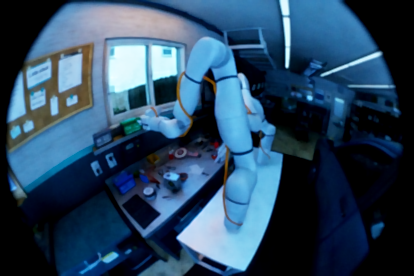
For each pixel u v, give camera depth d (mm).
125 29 512
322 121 3562
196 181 855
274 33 1120
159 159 1094
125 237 422
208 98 1720
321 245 384
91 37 316
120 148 862
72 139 481
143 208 618
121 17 402
